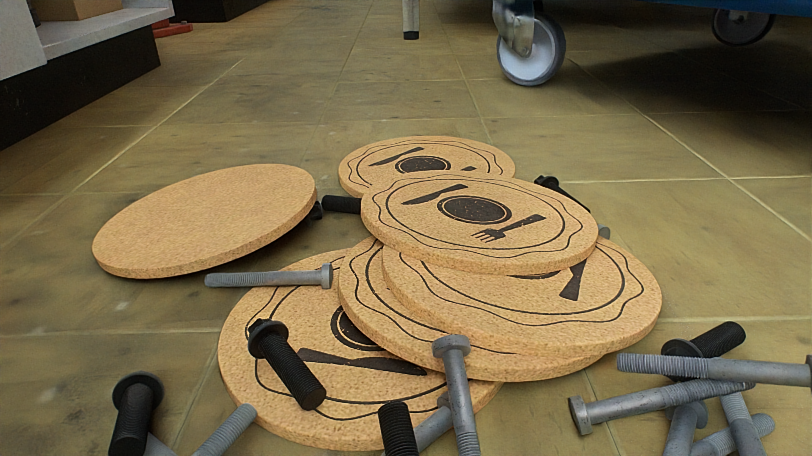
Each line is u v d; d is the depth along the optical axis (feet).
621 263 1.333
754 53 3.774
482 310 1.086
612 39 4.385
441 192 1.595
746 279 1.373
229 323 1.208
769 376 0.878
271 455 0.937
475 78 3.326
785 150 2.147
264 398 1.009
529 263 1.225
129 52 3.419
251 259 1.510
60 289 1.400
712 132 2.354
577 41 4.344
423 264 1.244
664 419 0.988
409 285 1.153
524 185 1.715
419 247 1.251
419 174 1.731
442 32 4.893
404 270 1.211
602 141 2.287
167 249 1.425
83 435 0.985
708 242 1.538
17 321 1.286
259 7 6.945
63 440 0.977
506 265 1.216
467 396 0.898
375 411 0.976
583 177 1.960
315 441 0.939
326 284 1.299
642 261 1.457
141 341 1.211
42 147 2.371
